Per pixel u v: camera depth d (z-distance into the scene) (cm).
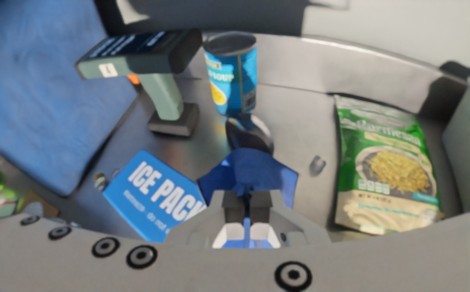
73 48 20.5
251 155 17.8
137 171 24.0
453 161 20.8
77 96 23.2
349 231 19.3
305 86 33.2
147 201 21.4
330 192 22.4
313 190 22.9
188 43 18.7
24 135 16.2
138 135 30.9
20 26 12.3
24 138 16.3
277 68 31.9
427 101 25.6
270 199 8.3
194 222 6.7
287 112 30.9
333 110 30.5
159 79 22.7
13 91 13.8
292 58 29.5
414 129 23.8
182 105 28.6
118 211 21.1
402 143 22.1
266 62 31.6
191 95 35.5
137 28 33.4
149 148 29.0
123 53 18.5
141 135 30.8
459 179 18.9
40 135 18.5
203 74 37.2
